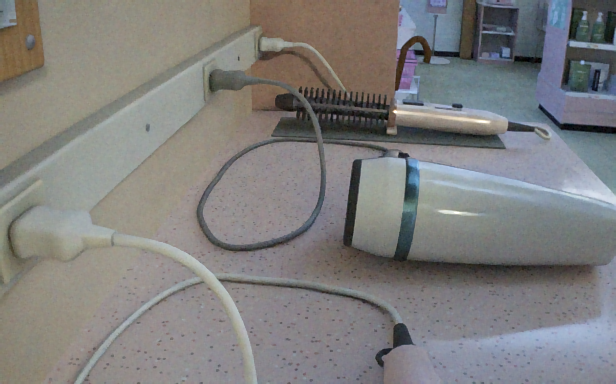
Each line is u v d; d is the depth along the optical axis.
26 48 0.244
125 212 0.399
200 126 0.572
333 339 0.334
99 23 0.337
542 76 4.031
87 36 0.324
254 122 0.761
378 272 0.406
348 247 0.441
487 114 0.685
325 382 0.299
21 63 0.242
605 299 0.367
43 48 0.278
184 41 0.503
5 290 0.229
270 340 0.333
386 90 0.782
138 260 0.419
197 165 0.570
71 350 0.319
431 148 0.665
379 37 0.753
